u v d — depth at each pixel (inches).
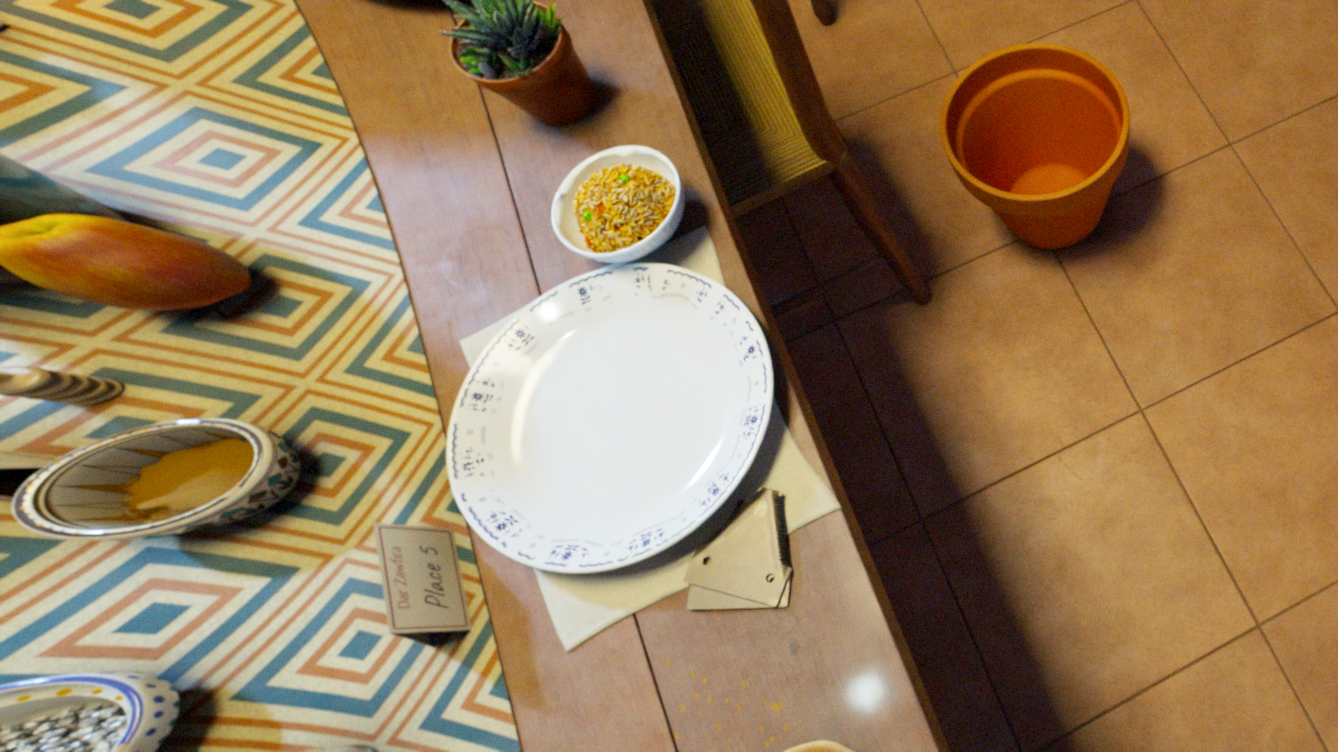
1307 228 64.66
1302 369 60.58
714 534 26.60
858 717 25.02
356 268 30.00
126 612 26.08
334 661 25.43
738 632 25.84
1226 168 66.48
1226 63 70.02
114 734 24.68
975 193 55.20
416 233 30.62
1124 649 53.79
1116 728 52.18
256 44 33.11
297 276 29.85
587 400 28.14
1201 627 54.29
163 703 24.44
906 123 67.71
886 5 71.92
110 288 27.60
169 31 33.07
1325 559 55.87
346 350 28.90
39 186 28.72
